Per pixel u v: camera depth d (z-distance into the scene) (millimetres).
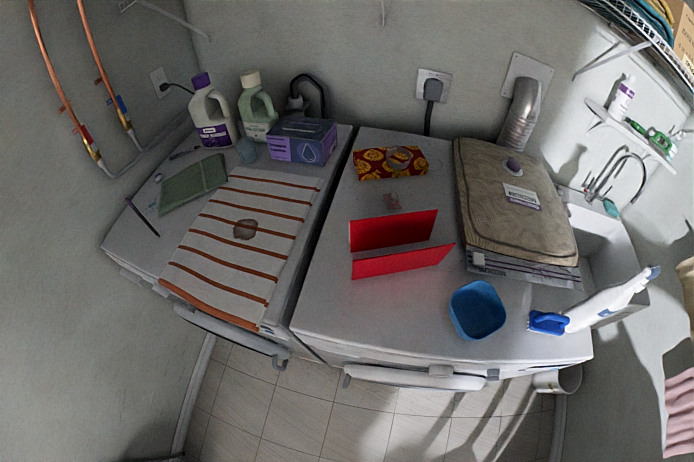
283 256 469
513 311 393
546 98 579
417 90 723
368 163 588
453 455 844
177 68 640
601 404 556
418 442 915
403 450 894
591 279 849
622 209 753
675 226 372
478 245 445
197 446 824
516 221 458
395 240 473
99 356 457
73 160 352
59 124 268
